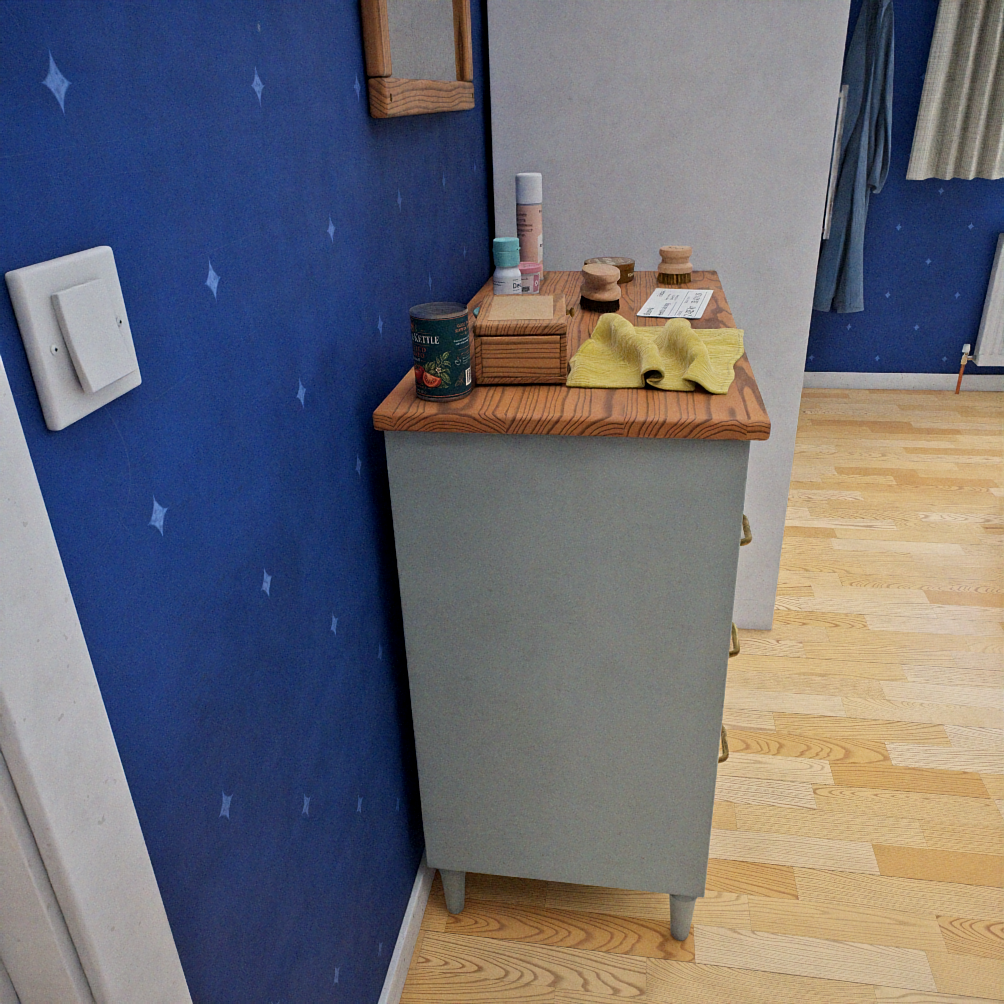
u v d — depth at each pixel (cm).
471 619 107.7
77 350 46.4
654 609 102.8
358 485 98.9
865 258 339.8
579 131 162.3
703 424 90.3
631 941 130.0
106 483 51.9
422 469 99.6
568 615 105.2
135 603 55.4
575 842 121.7
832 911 133.5
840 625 204.0
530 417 93.2
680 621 103.0
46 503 46.7
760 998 121.2
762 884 138.5
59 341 45.9
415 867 133.5
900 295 343.8
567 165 165.3
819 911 133.6
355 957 104.8
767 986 122.7
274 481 75.9
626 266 154.4
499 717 114.0
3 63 42.3
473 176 156.9
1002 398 344.8
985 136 308.3
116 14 51.1
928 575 223.3
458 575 105.2
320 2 82.1
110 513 52.4
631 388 100.4
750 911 134.0
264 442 73.6
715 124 158.1
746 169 160.5
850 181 313.3
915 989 121.6
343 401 92.8
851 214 320.8
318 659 88.4
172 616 59.9
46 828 46.0
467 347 97.5
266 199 72.1
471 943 130.6
